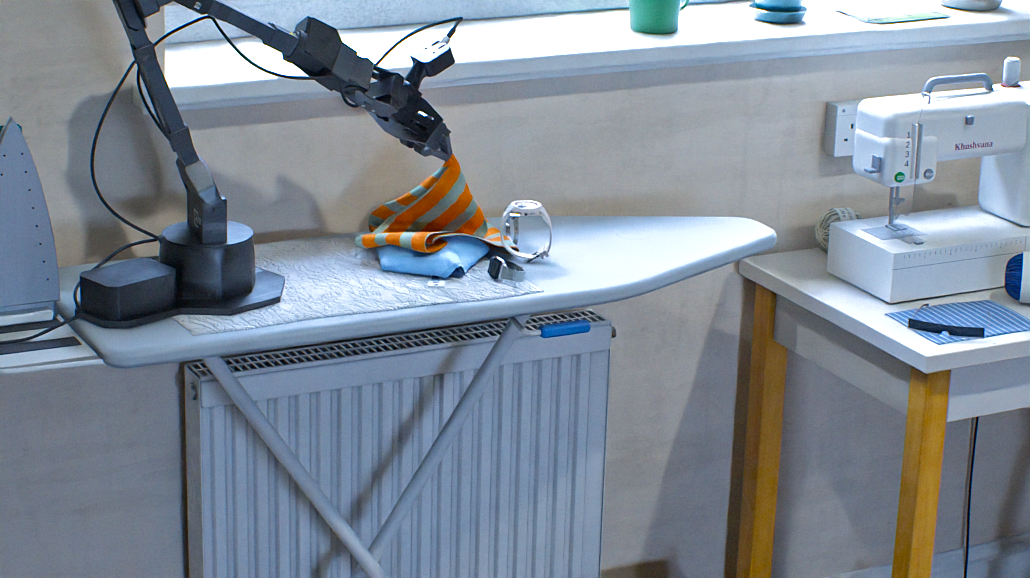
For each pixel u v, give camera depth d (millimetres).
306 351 3552
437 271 3300
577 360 3711
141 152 3379
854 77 3917
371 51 3571
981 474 4308
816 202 3954
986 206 3868
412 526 3661
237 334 3063
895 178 3644
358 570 3478
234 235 3190
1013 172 3791
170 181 3413
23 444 3423
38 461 3442
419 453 3627
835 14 3957
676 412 3946
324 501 3373
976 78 3752
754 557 3994
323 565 3601
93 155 3038
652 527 3992
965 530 4330
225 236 3163
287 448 3323
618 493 3939
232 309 3127
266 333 3076
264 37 3125
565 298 3266
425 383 3591
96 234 3383
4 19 3227
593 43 3671
